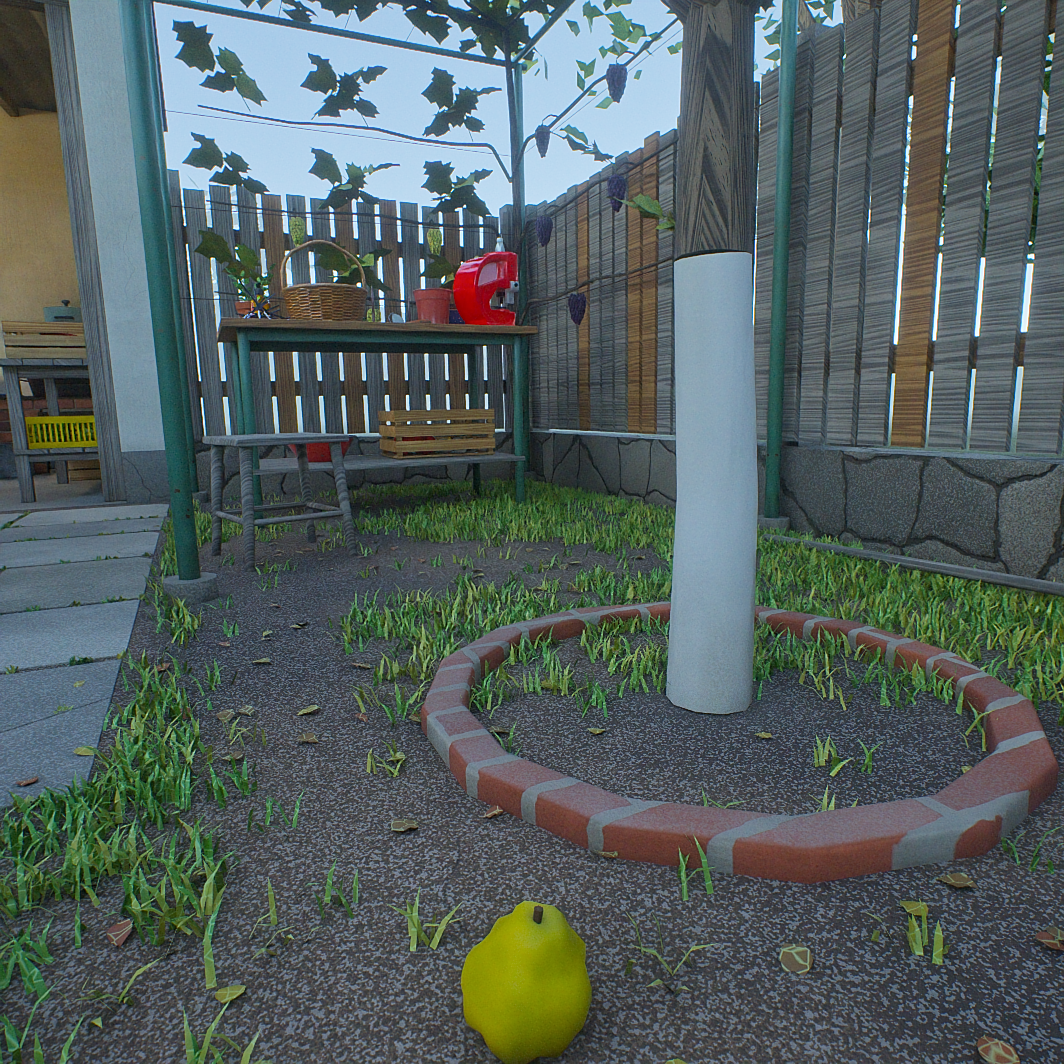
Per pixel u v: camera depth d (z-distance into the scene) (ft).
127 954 1.929
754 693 3.567
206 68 10.339
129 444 11.433
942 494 6.211
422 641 4.209
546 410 13.140
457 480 13.611
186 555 5.451
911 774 2.771
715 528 3.241
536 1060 1.594
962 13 5.702
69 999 1.785
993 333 5.702
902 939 1.928
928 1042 1.619
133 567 6.714
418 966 1.868
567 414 12.432
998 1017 1.681
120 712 3.374
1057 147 5.174
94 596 5.678
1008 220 5.524
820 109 7.026
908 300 6.349
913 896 2.094
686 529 3.323
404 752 3.028
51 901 2.145
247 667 4.066
